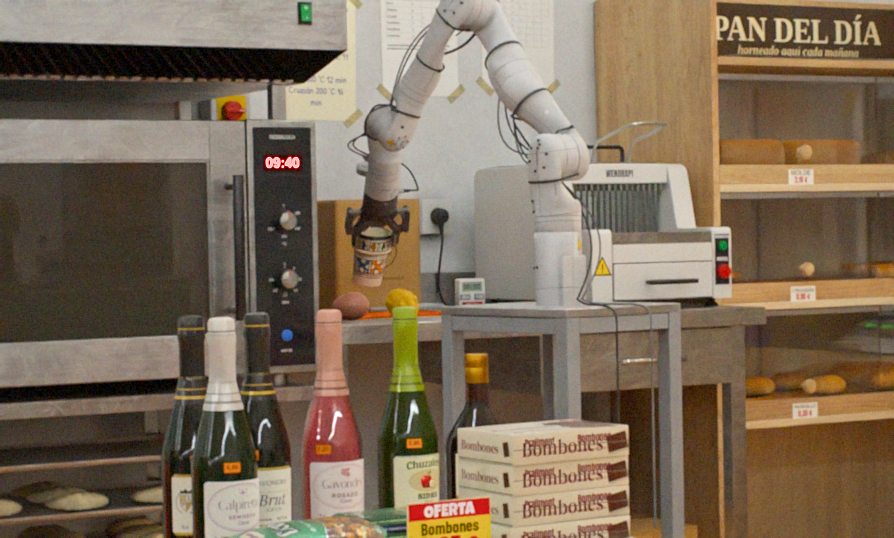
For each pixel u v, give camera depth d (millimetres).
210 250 4052
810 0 5408
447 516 2639
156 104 4747
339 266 4743
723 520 4906
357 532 2570
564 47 5281
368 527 2588
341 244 4747
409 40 5062
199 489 2681
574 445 2748
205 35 3881
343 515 2736
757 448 5562
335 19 4011
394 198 4482
